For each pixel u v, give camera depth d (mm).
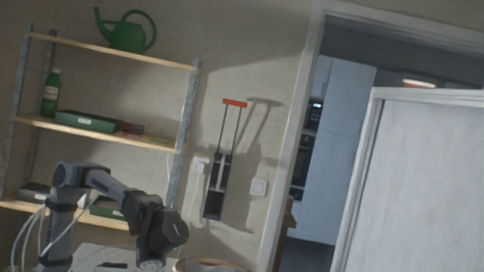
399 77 6062
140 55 2215
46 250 1216
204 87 2574
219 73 2570
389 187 1796
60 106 2558
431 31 2576
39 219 2602
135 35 2328
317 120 5807
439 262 1340
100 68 2548
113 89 2559
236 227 2640
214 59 2563
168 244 928
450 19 2586
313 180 5878
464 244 1264
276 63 2575
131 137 2327
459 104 1291
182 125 2247
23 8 2511
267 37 2563
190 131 2590
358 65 5784
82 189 1237
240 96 2583
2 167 2236
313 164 5863
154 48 2549
